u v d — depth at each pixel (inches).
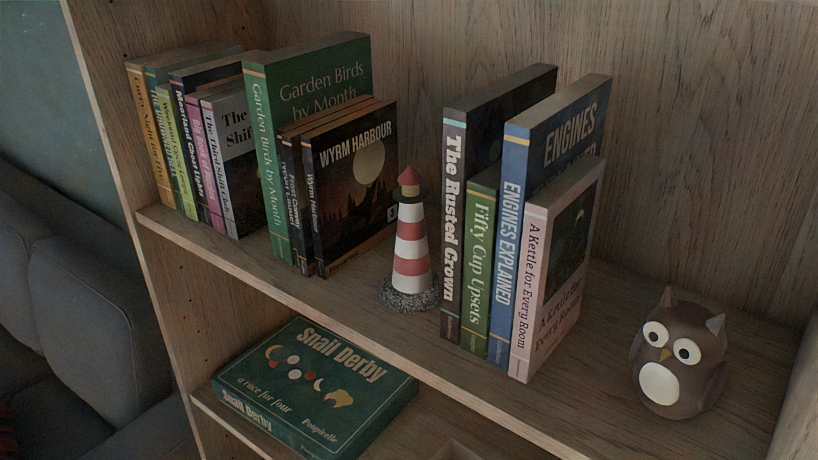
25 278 57.30
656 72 21.76
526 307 18.63
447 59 27.30
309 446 32.52
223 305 38.42
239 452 44.36
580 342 21.96
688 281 24.51
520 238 17.79
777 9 18.62
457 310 21.01
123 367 47.40
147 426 45.76
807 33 18.40
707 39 20.24
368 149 25.13
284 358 38.15
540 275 17.78
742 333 22.26
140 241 32.07
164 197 31.32
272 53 23.08
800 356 19.94
